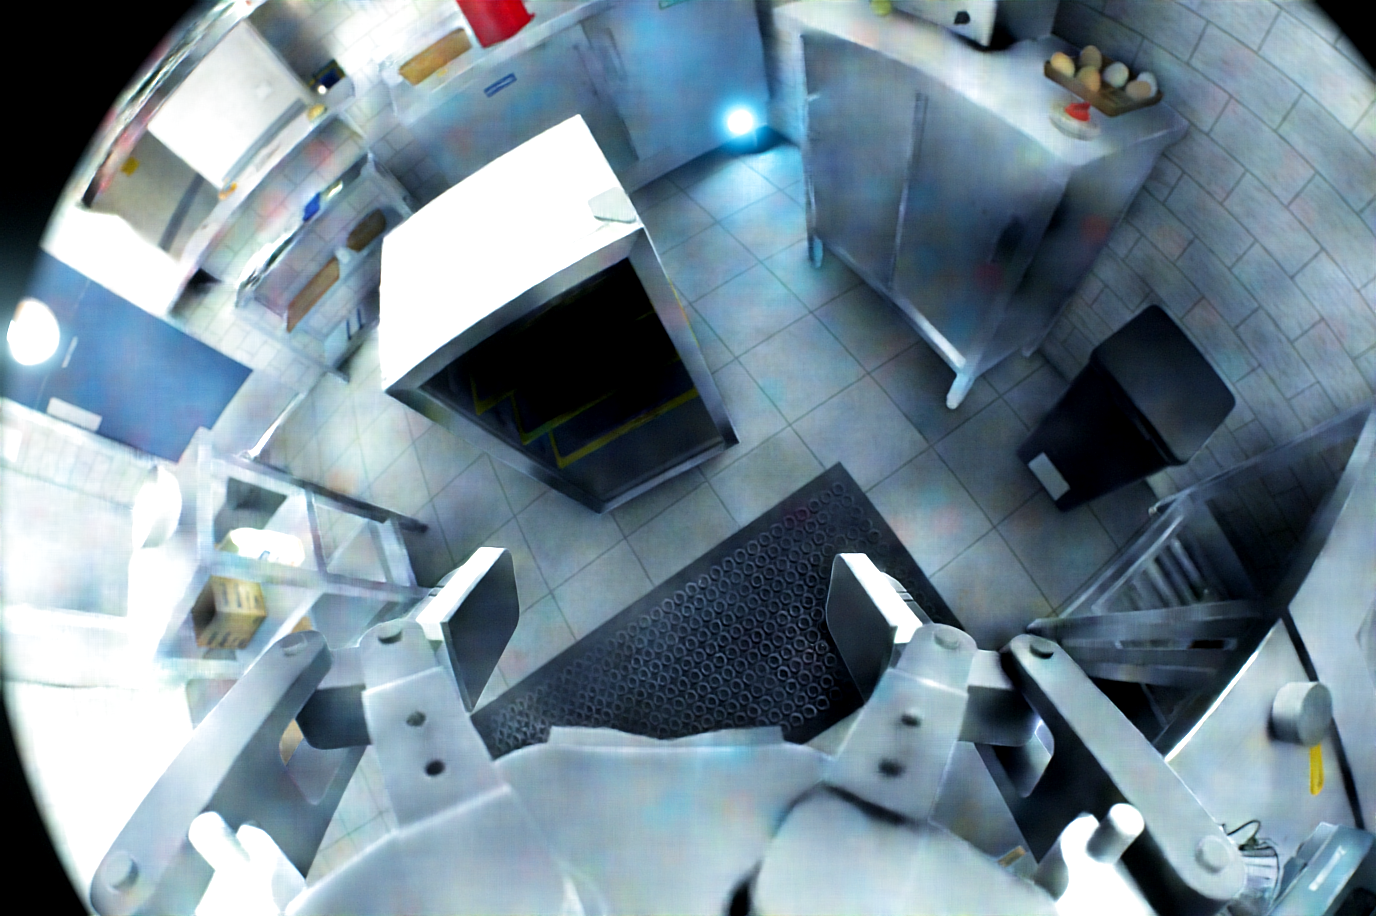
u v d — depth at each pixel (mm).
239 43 735
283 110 1214
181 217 1694
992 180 671
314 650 58
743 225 1603
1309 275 442
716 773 52
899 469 1327
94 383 819
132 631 595
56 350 572
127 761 1030
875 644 94
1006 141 534
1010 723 77
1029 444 1185
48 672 680
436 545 1496
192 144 937
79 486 936
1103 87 497
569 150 659
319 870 1290
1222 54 319
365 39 803
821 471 1357
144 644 571
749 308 1511
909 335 1413
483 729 1322
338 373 1707
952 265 945
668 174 1737
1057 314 1116
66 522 841
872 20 605
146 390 1087
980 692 76
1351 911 138
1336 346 456
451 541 1488
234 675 869
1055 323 1205
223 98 897
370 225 1404
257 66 910
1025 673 73
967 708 78
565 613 1373
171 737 1390
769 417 1414
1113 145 470
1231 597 894
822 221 1255
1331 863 189
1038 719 77
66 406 726
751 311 1507
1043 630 1050
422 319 613
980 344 1015
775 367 1448
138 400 1073
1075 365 1236
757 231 1587
